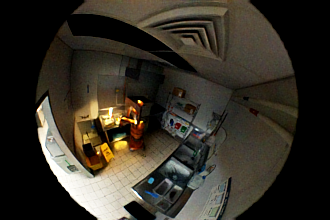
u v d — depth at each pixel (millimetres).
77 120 1259
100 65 1395
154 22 293
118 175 1222
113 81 1905
